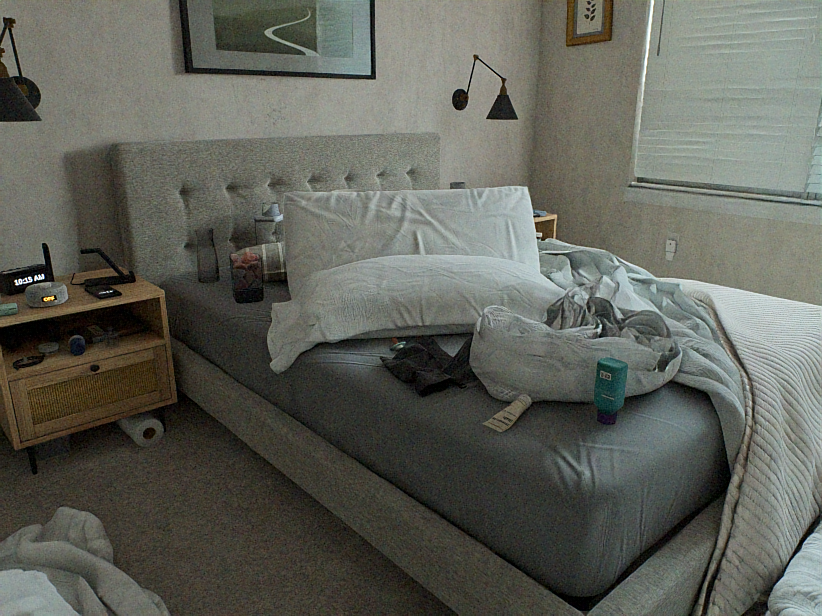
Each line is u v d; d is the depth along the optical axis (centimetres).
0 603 110.4
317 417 177.2
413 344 183.1
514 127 397.1
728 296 223.5
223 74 267.1
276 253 242.9
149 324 223.5
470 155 376.8
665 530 135.8
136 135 249.7
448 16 341.0
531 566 124.6
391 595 151.9
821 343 183.0
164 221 252.0
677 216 350.8
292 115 292.9
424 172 338.8
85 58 231.9
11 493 190.7
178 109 258.1
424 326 188.5
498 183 399.2
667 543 131.8
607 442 130.4
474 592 126.1
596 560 117.7
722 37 319.1
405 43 326.2
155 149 243.2
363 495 150.7
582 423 138.2
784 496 149.1
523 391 144.5
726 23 317.0
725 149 329.5
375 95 321.2
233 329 207.4
